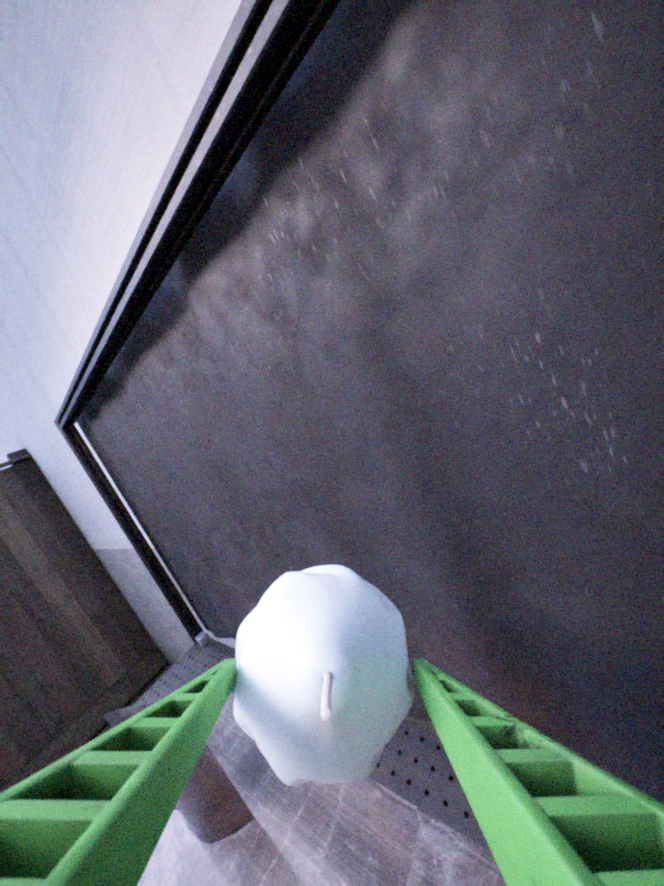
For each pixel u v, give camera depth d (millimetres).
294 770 95
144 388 528
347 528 381
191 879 400
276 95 212
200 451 507
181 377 460
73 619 1842
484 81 163
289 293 293
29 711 1628
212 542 642
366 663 95
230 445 465
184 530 693
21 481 1820
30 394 1359
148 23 392
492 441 247
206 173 248
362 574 400
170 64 398
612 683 266
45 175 646
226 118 213
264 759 504
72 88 507
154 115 442
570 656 287
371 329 262
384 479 313
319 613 104
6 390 1573
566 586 257
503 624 313
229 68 200
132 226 561
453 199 194
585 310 177
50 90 537
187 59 383
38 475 1882
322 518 393
